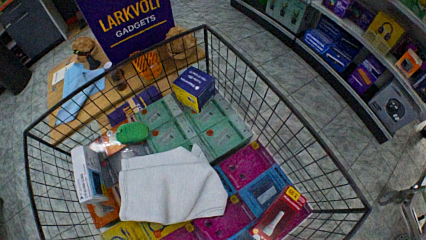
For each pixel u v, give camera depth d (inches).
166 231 15.13
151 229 15.16
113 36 17.01
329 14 36.44
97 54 22.26
